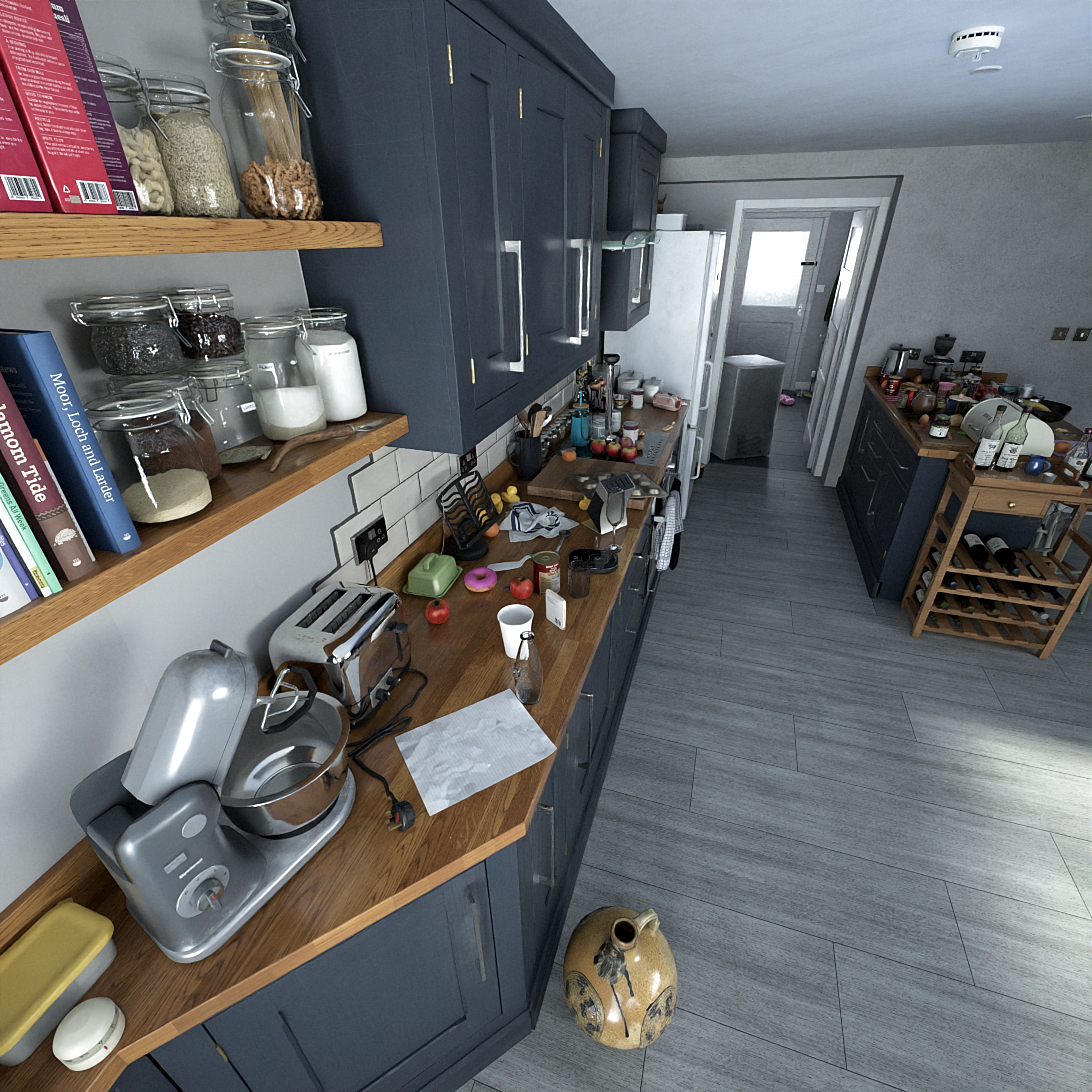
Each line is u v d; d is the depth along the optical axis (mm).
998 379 3888
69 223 570
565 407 3060
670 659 2742
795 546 3723
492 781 1083
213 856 791
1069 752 2240
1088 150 3247
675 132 2895
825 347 5133
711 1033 1459
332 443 1055
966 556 2731
